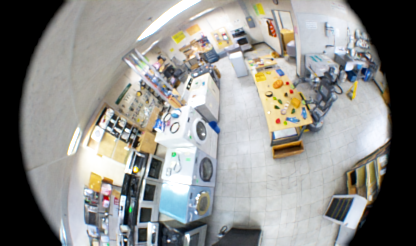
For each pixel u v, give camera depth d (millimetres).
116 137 2930
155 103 4903
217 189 2205
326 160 1179
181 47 5374
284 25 3130
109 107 2684
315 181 1156
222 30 4429
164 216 2320
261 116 2614
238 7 3098
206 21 4061
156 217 2269
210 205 1938
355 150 637
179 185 1642
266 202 1537
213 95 3292
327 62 1184
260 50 4261
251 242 817
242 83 3619
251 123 2671
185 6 949
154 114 4227
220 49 5497
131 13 325
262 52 4089
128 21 397
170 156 2115
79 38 122
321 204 797
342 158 887
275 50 3566
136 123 3834
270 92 1842
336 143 1132
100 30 225
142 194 2143
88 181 1621
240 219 1571
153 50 5026
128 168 2497
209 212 1839
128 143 3205
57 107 207
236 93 3506
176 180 1733
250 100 3061
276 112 1587
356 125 755
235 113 3103
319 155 1341
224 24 4112
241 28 3987
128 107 3581
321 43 1165
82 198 1164
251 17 3383
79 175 1399
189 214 1341
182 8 984
